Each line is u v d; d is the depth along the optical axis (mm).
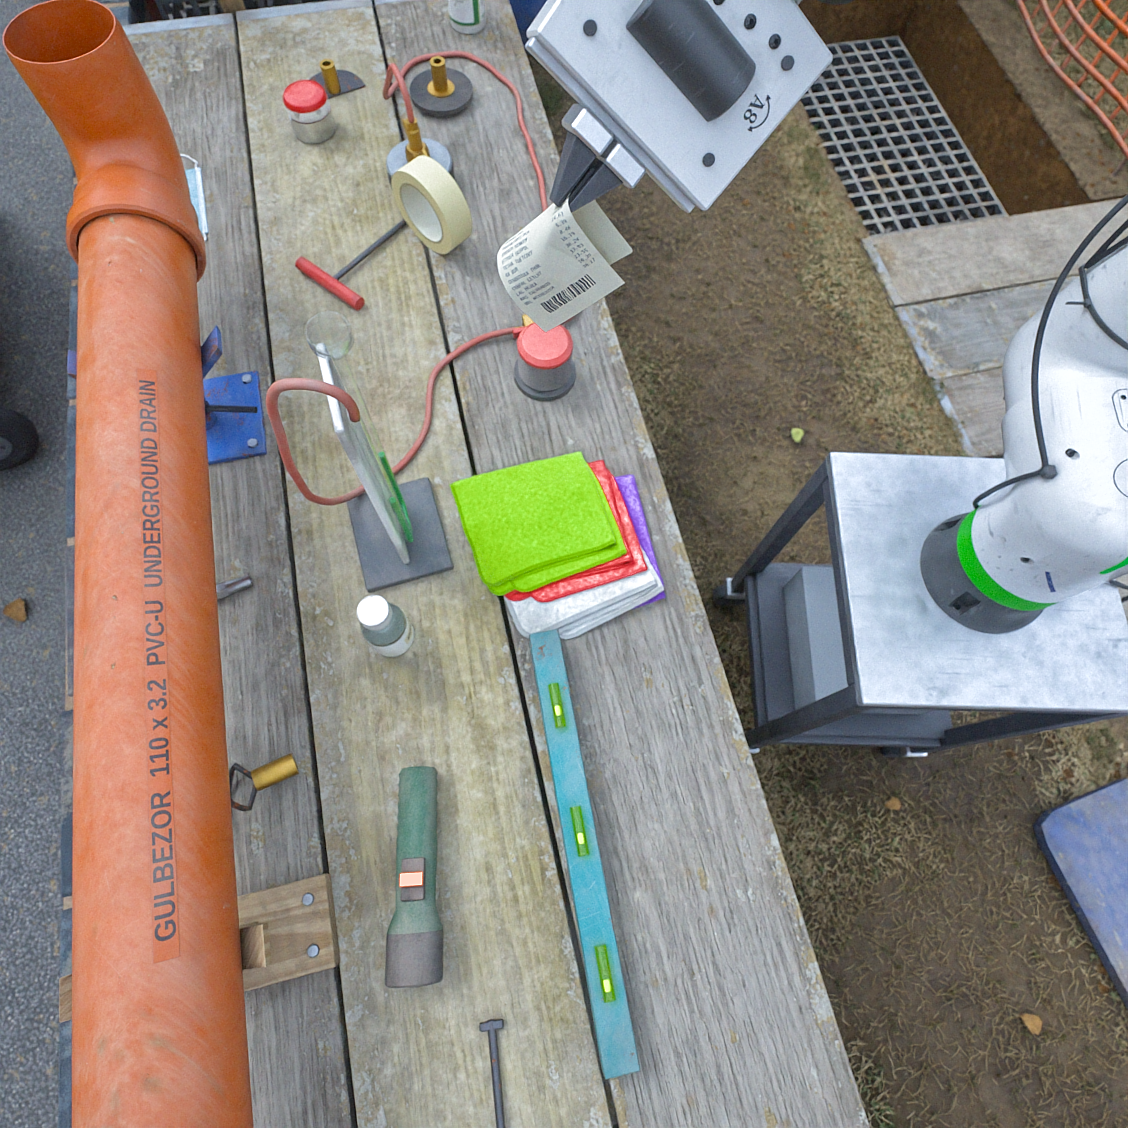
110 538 588
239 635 768
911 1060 1215
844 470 920
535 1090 631
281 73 1089
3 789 1310
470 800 717
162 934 490
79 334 679
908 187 2256
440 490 841
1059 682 829
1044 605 774
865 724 1200
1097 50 2225
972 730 1123
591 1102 629
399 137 1050
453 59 1116
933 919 1295
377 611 675
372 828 704
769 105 335
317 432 863
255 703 743
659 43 305
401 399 885
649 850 707
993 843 1347
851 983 1253
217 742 578
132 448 621
